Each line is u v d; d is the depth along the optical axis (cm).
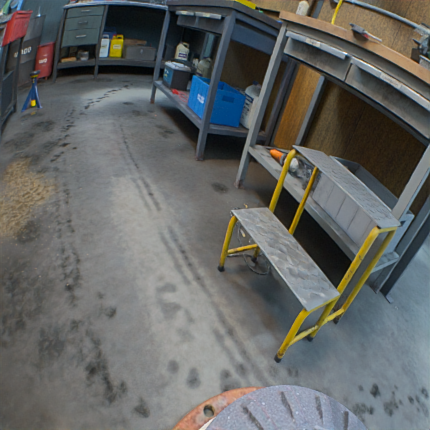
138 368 66.3
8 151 94.1
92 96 179.7
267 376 81.6
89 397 55.7
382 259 111.9
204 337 81.1
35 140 109.5
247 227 84.3
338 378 92.3
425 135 69.0
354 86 82.8
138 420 58.4
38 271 67.6
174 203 118.1
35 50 157.2
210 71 199.1
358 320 118.4
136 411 59.4
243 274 106.1
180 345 76.0
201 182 140.0
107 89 203.1
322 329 104.8
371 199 81.8
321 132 149.3
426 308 159.5
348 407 86.0
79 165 109.4
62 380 54.4
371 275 151.4
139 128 160.3
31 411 45.9
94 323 67.7
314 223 162.0
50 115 134.9
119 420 56.2
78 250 79.8
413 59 80.4
